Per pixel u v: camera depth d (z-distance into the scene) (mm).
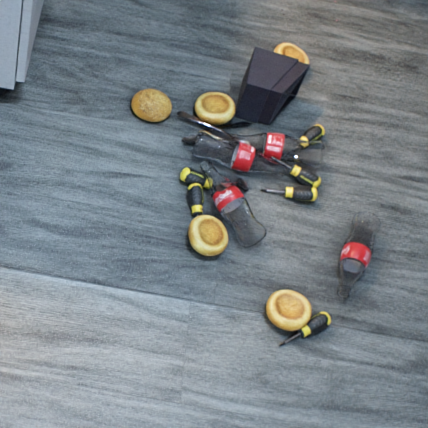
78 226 1716
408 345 1636
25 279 1652
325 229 1751
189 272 1683
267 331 1632
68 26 1970
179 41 1971
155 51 1951
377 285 1696
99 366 1577
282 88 1794
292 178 1807
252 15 2028
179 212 1747
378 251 1734
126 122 1847
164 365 1586
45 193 1748
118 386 1561
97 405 1541
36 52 1925
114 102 1871
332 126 1882
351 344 1630
